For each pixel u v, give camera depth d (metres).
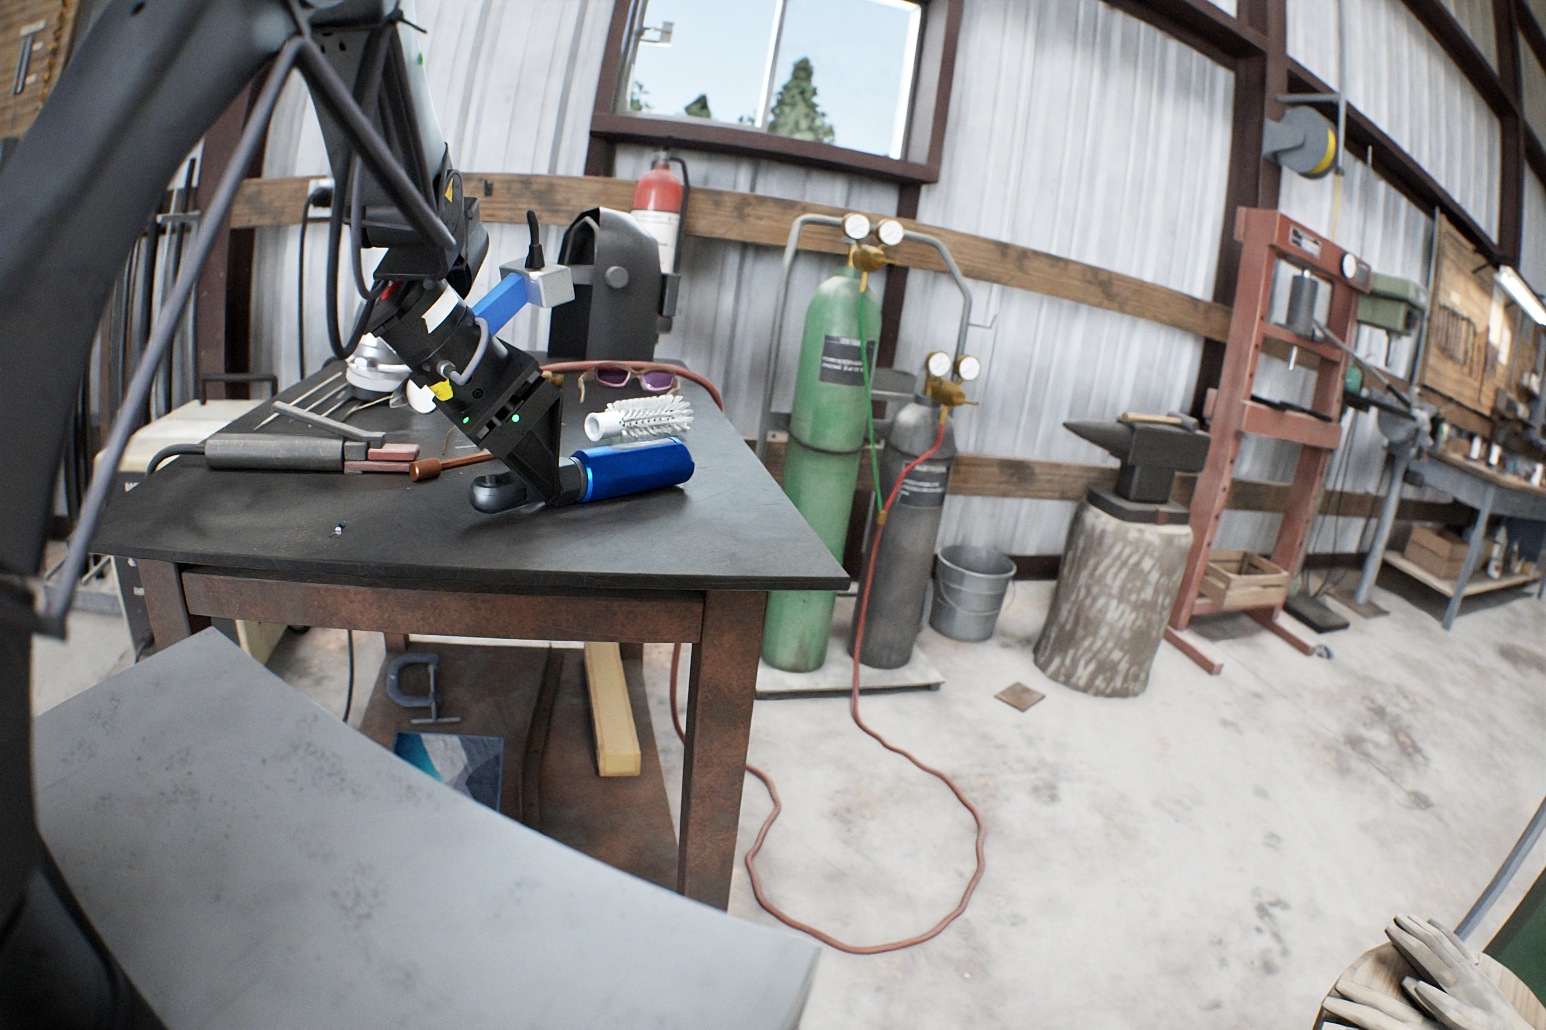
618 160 1.949
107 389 1.385
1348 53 2.509
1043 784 1.593
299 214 1.536
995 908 1.202
